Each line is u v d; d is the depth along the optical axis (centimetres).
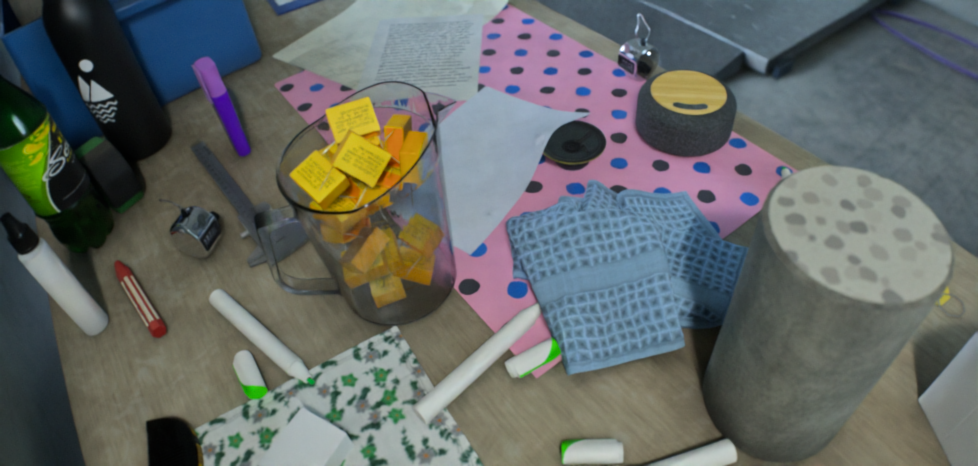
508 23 81.1
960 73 219.0
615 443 39.6
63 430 47.6
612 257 47.0
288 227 56.7
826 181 31.5
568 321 44.7
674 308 44.0
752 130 62.8
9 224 40.2
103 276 54.4
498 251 53.4
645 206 53.3
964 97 208.1
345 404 44.1
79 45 54.8
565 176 59.3
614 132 63.7
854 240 28.6
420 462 40.7
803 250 28.4
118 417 44.0
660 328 44.2
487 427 42.3
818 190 31.1
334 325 49.1
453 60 75.2
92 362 47.7
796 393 32.5
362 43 79.8
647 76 69.2
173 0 67.4
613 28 241.8
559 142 59.9
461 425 42.6
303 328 49.1
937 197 173.8
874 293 26.4
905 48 232.2
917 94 210.1
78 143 68.5
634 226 47.4
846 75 219.9
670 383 43.7
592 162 60.6
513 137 63.4
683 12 239.7
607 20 245.6
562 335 44.7
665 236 50.9
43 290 61.3
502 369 45.5
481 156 62.2
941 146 189.7
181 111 72.7
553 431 41.8
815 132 197.6
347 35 82.1
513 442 41.5
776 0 244.4
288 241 55.4
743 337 34.0
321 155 42.3
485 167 61.0
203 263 54.7
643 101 59.6
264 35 84.5
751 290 32.1
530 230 48.1
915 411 40.4
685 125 56.9
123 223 59.3
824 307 27.3
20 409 41.7
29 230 41.7
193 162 65.3
